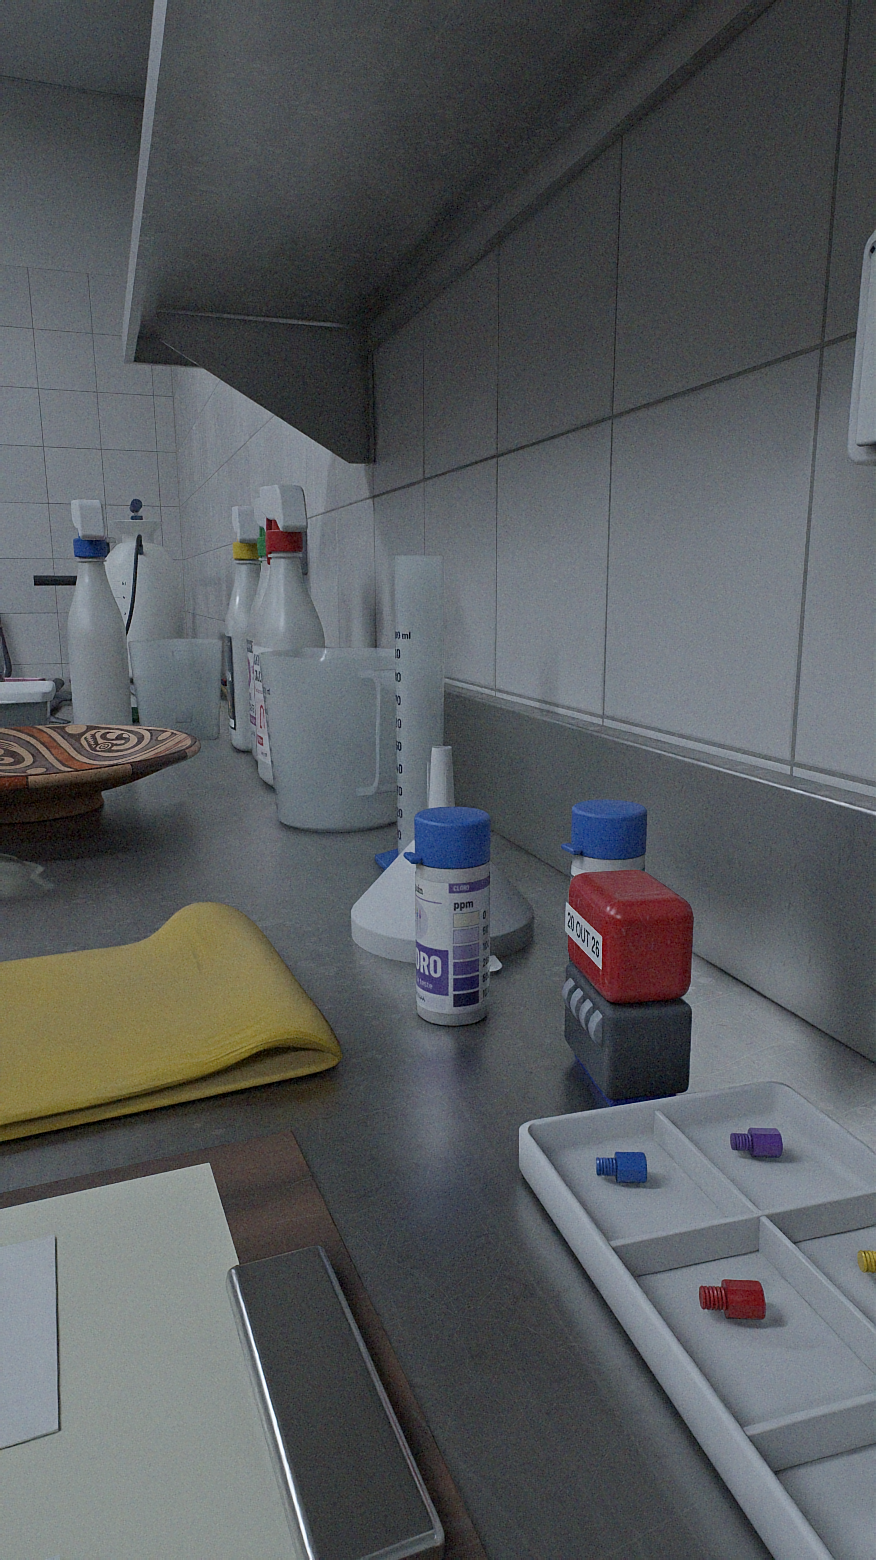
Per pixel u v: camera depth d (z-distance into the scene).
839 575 0.415
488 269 0.744
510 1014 0.432
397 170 0.664
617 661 0.597
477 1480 0.209
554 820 0.649
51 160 3.119
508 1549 0.194
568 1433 0.220
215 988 0.427
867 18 0.385
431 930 0.414
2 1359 0.237
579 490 0.629
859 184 0.393
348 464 1.180
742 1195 0.282
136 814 0.818
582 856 0.426
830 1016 0.409
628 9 0.485
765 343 0.451
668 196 0.516
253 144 0.626
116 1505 0.201
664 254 0.523
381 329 1.006
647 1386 0.233
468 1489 0.207
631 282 0.555
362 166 0.658
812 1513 0.199
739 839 0.459
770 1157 0.317
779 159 0.435
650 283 0.537
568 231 0.621
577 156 0.599
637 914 0.336
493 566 0.772
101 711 1.031
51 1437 0.217
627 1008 0.343
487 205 0.725
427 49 0.518
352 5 0.480
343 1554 0.182
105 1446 0.214
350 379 1.060
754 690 0.474
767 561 0.459
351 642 1.225
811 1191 0.301
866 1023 0.389
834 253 0.407
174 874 0.646
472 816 0.413
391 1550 0.183
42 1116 0.338
